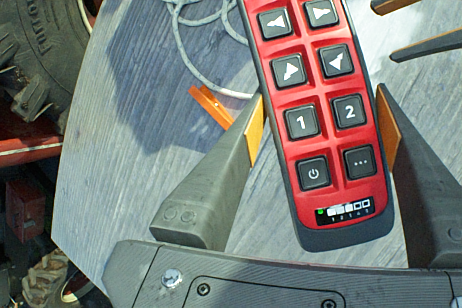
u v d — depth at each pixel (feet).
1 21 1.284
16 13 1.335
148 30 1.573
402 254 1.254
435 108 1.079
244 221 1.569
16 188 3.506
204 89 1.485
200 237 0.264
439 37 0.310
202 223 0.273
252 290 0.198
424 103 1.096
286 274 0.203
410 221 0.273
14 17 1.340
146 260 0.236
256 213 1.530
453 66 1.008
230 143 0.376
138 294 0.209
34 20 1.466
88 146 1.975
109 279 0.228
